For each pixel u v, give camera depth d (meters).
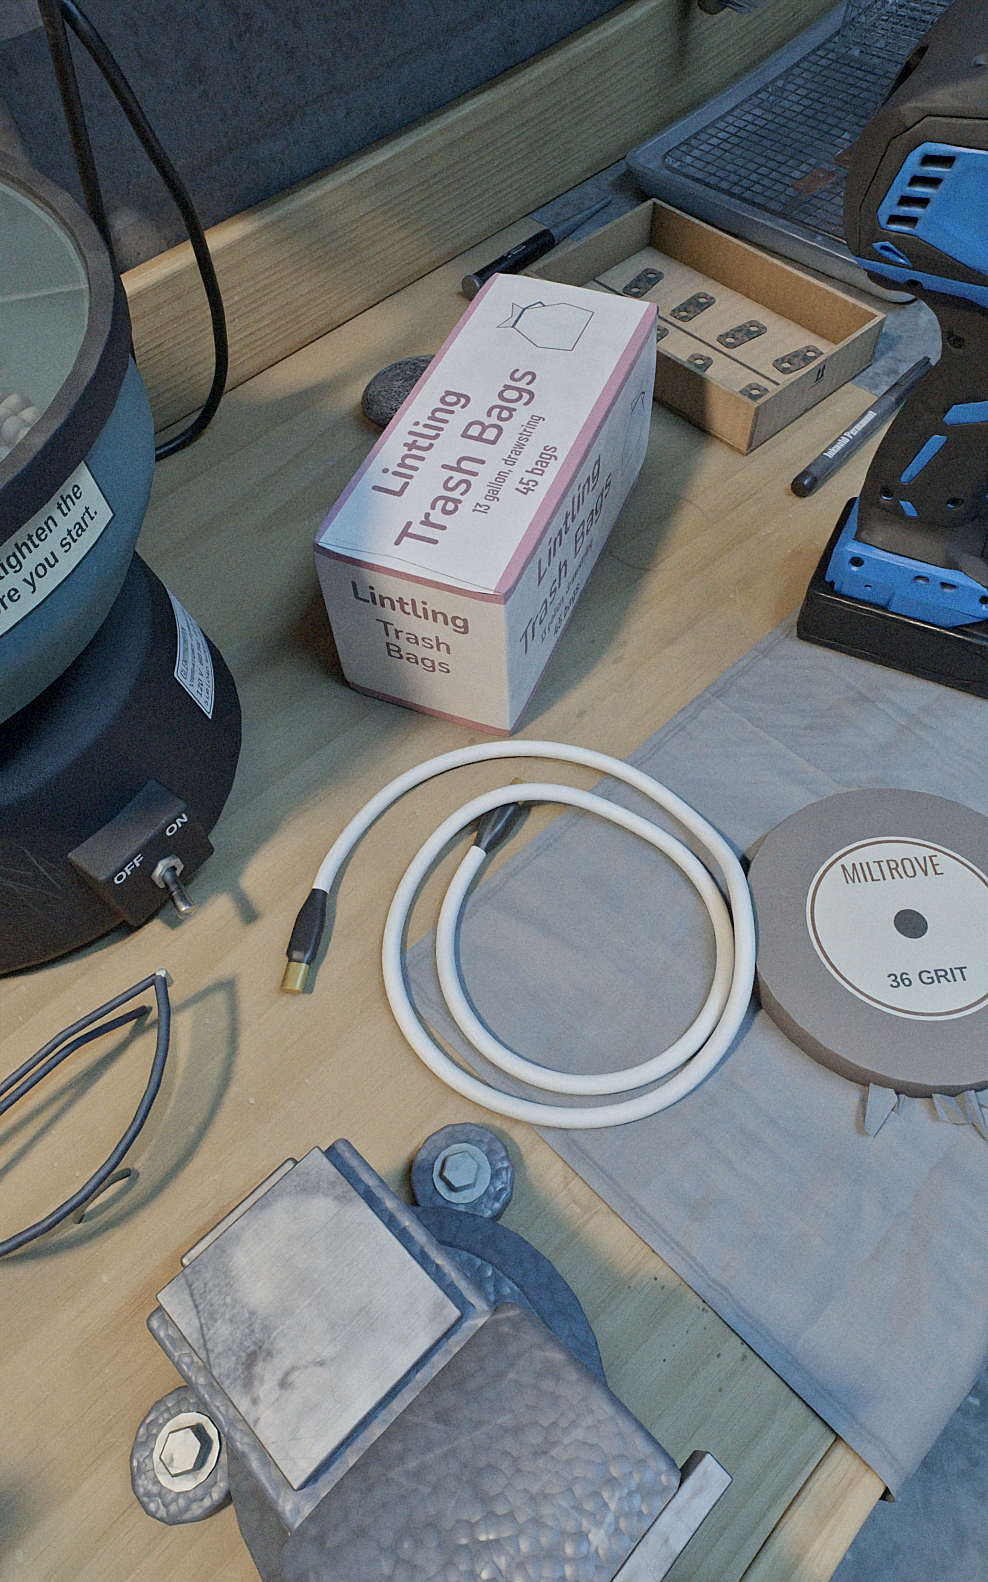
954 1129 0.406
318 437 0.640
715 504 0.595
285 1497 0.276
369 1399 0.280
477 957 0.453
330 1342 0.287
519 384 0.496
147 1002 0.451
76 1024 0.405
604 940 0.455
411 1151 0.413
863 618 0.504
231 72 0.570
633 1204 0.397
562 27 0.706
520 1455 0.252
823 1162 0.402
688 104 0.806
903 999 0.415
